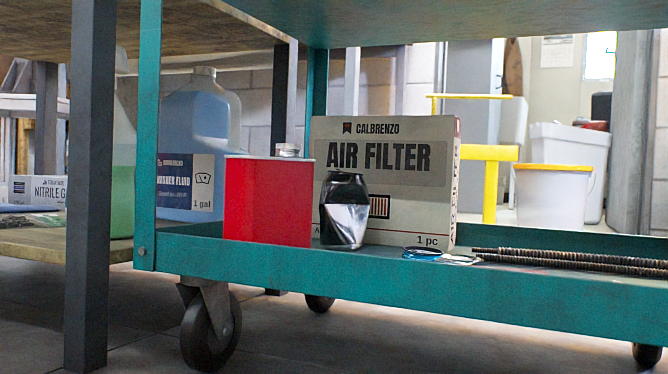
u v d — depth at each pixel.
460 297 0.451
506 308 0.436
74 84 0.602
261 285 0.533
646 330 0.394
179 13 0.825
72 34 0.602
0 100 1.880
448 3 0.687
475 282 0.446
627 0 0.645
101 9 0.599
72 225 0.606
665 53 2.076
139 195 0.593
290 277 0.519
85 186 0.597
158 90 0.581
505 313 0.436
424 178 0.825
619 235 0.781
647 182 2.108
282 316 0.880
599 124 2.940
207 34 0.950
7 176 2.264
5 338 0.714
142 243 0.593
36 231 0.766
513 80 4.973
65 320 0.613
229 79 2.925
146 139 0.588
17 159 3.118
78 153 0.601
